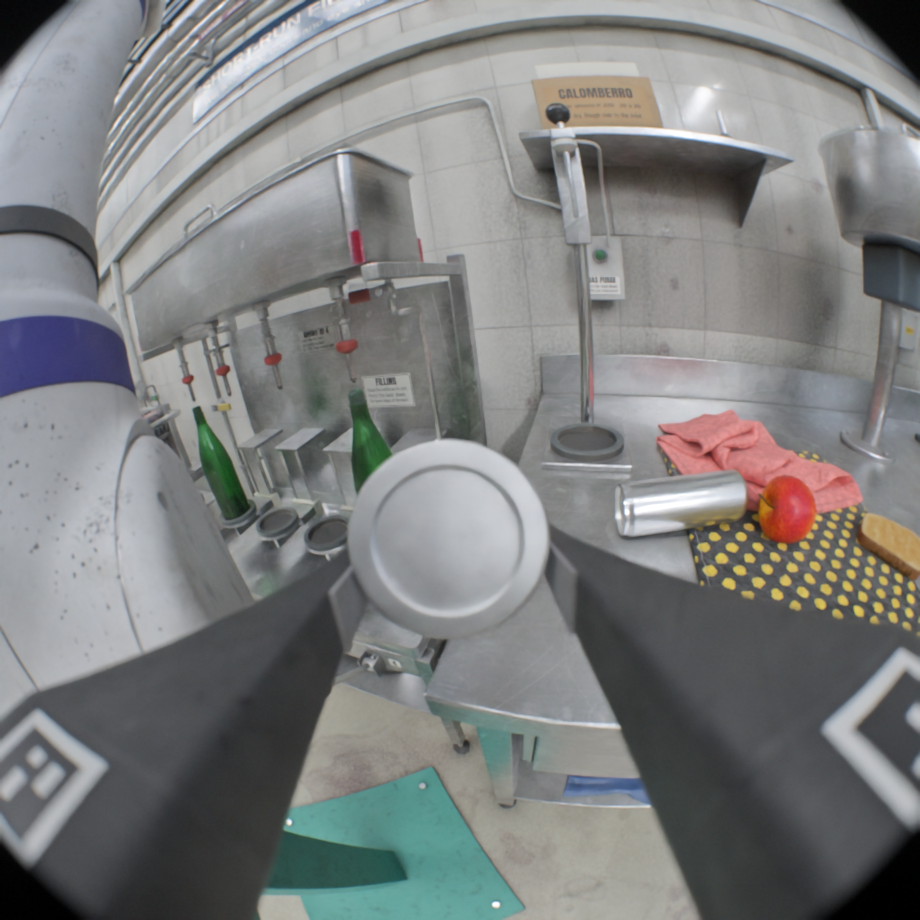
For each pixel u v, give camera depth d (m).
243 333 0.857
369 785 0.694
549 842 0.492
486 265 0.725
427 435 0.765
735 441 0.408
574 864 0.415
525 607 0.291
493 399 0.874
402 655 0.559
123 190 0.896
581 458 0.478
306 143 0.668
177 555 0.084
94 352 0.084
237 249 0.411
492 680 0.231
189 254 0.441
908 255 0.142
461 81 0.503
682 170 0.471
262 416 0.976
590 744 0.214
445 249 0.734
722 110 0.344
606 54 0.367
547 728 0.197
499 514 0.079
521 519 0.078
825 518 0.270
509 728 0.213
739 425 0.417
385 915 0.307
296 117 0.627
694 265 0.567
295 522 0.789
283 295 0.531
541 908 0.311
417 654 0.541
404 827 0.566
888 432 0.381
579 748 0.223
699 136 0.309
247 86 0.573
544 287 0.709
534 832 0.528
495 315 0.775
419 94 0.542
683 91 0.358
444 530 0.079
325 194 0.340
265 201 0.362
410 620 0.075
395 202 0.425
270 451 1.034
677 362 0.652
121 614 0.061
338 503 1.021
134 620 0.063
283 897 0.309
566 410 0.685
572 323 0.726
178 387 1.314
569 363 0.740
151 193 0.868
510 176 0.595
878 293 0.240
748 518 0.316
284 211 0.364
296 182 0.339
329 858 0.275
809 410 0.540
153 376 1.368
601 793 0.466
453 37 0.413
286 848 0.219
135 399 0.122
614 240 0.552
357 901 0.340
